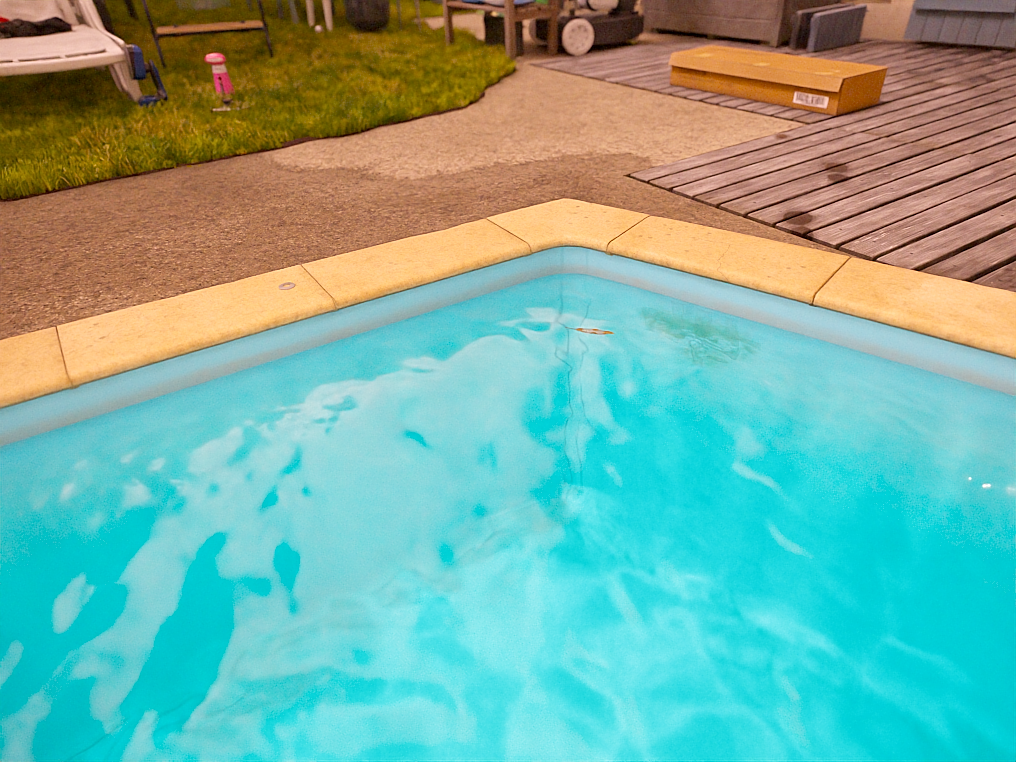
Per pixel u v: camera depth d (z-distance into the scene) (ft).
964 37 12.771
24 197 7.637
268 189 7.704
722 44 14.582
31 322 5.212
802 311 5.122
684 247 5.669
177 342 4.652
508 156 8.483
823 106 9.414
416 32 18.001
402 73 12.920
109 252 6.308
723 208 6.720
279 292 5.234
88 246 6.441
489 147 8.849
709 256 5.502
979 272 5.316
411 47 15.389
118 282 5.762
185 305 5.102
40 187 7.738
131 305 5.400
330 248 6.236
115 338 4.716
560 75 12.667
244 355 5.024
